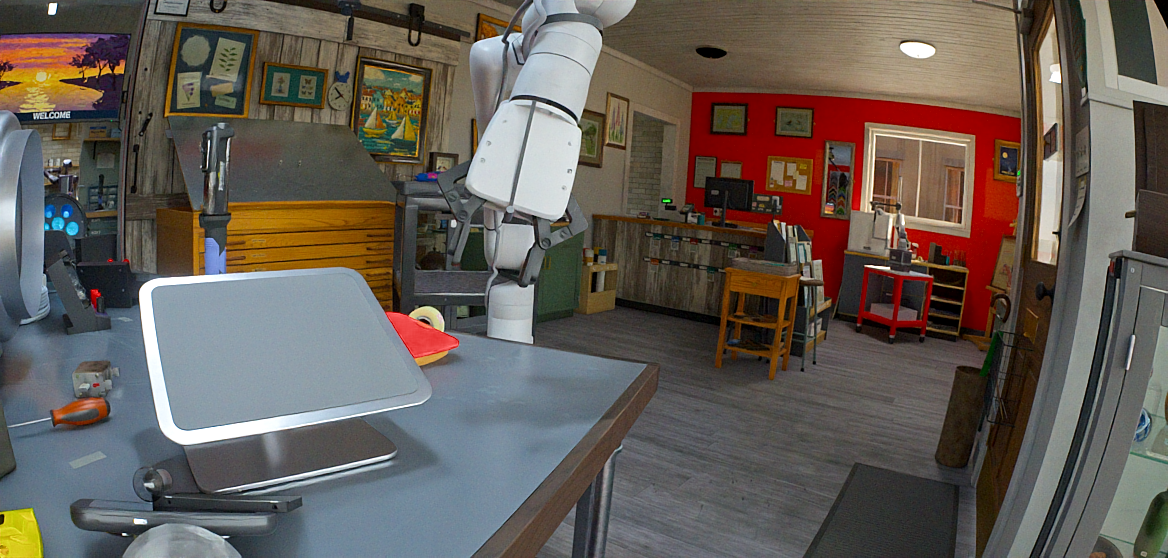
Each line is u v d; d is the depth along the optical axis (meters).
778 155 6.928
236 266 2.293
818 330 4.987
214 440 0.347
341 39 3.373
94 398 0.432
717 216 7.536
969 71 4.191
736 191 5.292
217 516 0.271
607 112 6.003
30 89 1.717
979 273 5.528
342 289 0.546
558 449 0.542
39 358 0.555
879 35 3.987
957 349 5.008
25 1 1.655
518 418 0.612
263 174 2.519
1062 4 0.986
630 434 2.763
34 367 0.521
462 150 4.542
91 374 0.483
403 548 0.356
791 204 6.907
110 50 2.057
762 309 4.250
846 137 6.359
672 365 4.009
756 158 7.112
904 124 5.885
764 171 7.069
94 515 0.217
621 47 5.804
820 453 2.582
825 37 4.390
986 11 2.803
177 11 2.401
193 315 0.425
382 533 0.370
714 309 5.408
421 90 4.015
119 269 0.857
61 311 0.803
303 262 2.582
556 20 0.551
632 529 1.908
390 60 3.714
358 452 0.479
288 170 2.659
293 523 0.360
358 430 0.524
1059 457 1.012
